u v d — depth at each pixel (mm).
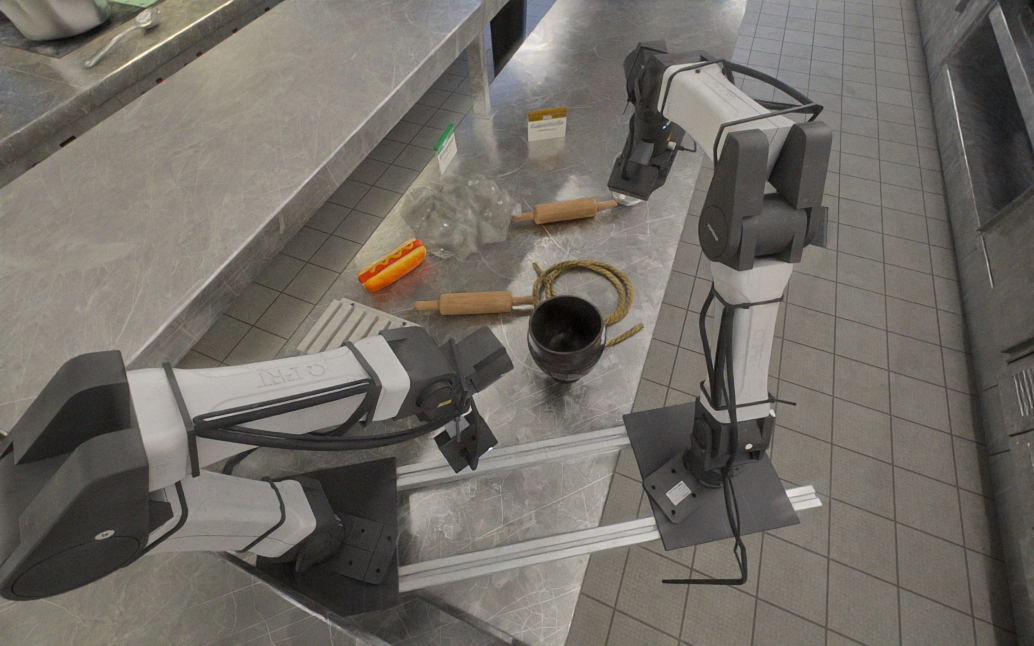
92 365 254
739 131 385
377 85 582
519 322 817
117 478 223
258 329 1901
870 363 1713
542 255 905
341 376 338
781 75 2832
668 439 653
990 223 1741
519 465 654
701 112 461
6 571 227
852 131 2496
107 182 492
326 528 481
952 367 1692
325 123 539
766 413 504
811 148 381
